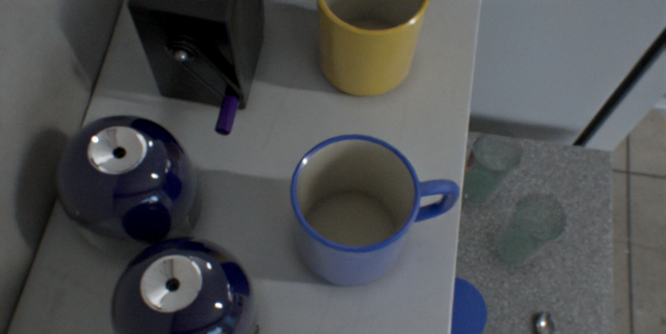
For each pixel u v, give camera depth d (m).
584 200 1.112
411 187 0.458
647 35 0.943
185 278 0.428
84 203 0.453
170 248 0.436
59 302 0.510
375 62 0.531
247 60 0.546
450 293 0.517
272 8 0.617
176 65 0.529
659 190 2.112
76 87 0.551
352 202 0.537
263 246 0.529
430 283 0.519
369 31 0.497
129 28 0.606
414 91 0.585
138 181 0.452
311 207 0.534
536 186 1.121
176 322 0.414
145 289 0.422
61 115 0.533
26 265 0.517
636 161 2.149
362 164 0.496
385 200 0.526
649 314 1.964
